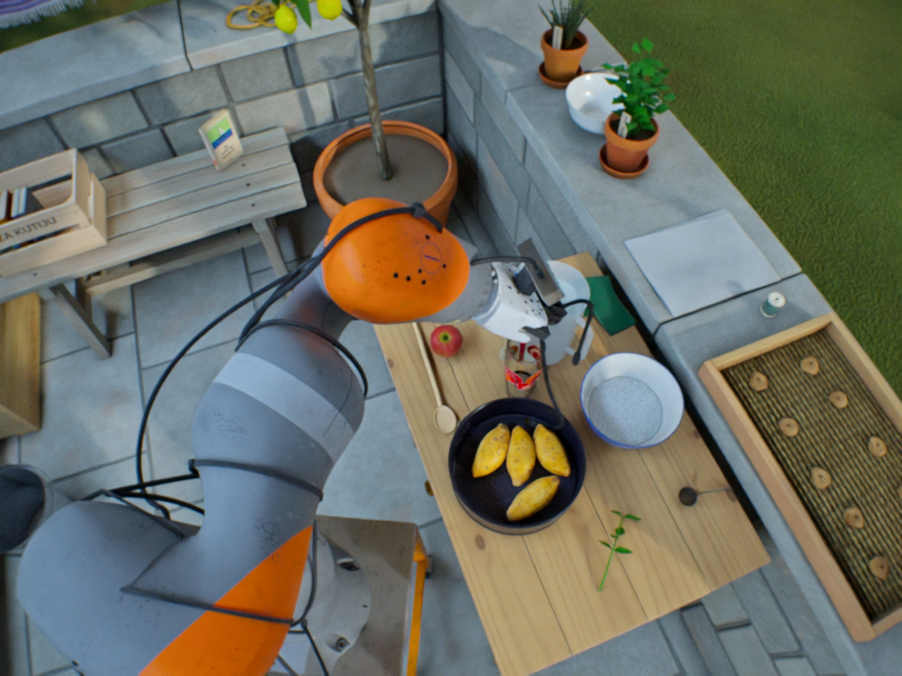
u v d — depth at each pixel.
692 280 1.251
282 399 0.479
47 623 0.389
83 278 2.071
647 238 1.318
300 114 2.088
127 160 1.963
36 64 1.747
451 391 1.204
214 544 0.436
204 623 0.405
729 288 1.242
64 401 2.018
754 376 1.111
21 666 1.572
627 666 1.582
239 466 0.453
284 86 1.965
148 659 0.386
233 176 1.934
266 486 0.456
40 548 0.410
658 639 1.615
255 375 0.485
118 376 2.067
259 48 1.798
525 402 1.117
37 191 1.808
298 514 0.472
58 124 1.756
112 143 1.891
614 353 1.243
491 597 1.004
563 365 1.231
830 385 1.113
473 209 2.437
